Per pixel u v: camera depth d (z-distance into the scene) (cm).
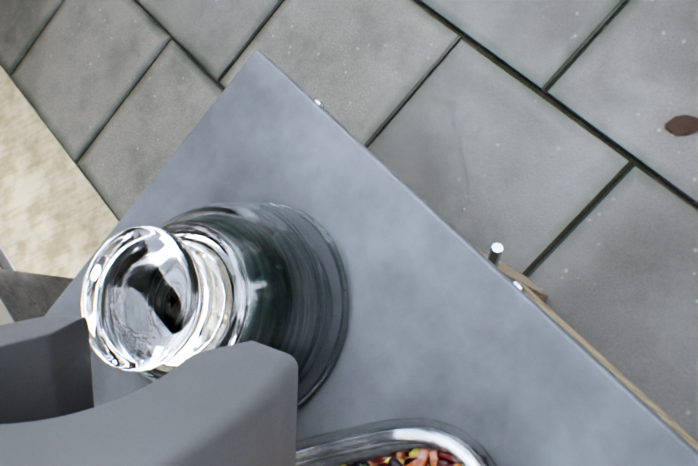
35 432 12.9
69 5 175.2
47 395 18.6
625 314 104.5
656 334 102.2
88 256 156.8
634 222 106.2
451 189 120.6
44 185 167.6
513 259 113.6
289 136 33.7
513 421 26.7
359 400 29.7
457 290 28.6
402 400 28.8
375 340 29.8
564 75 115.1
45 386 18.4
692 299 100.8
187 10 156.5
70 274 158.3
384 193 30.9
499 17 122.2
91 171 161.2
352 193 31.6
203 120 36.4
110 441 12.8
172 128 152.2
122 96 160.9
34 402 18.2
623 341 104.0
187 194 36.0
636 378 102.3
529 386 26.7
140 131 156.4
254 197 34.0
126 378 35.6
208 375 16.1
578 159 111.7
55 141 168.6
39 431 13.0
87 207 159.7
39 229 165.6
